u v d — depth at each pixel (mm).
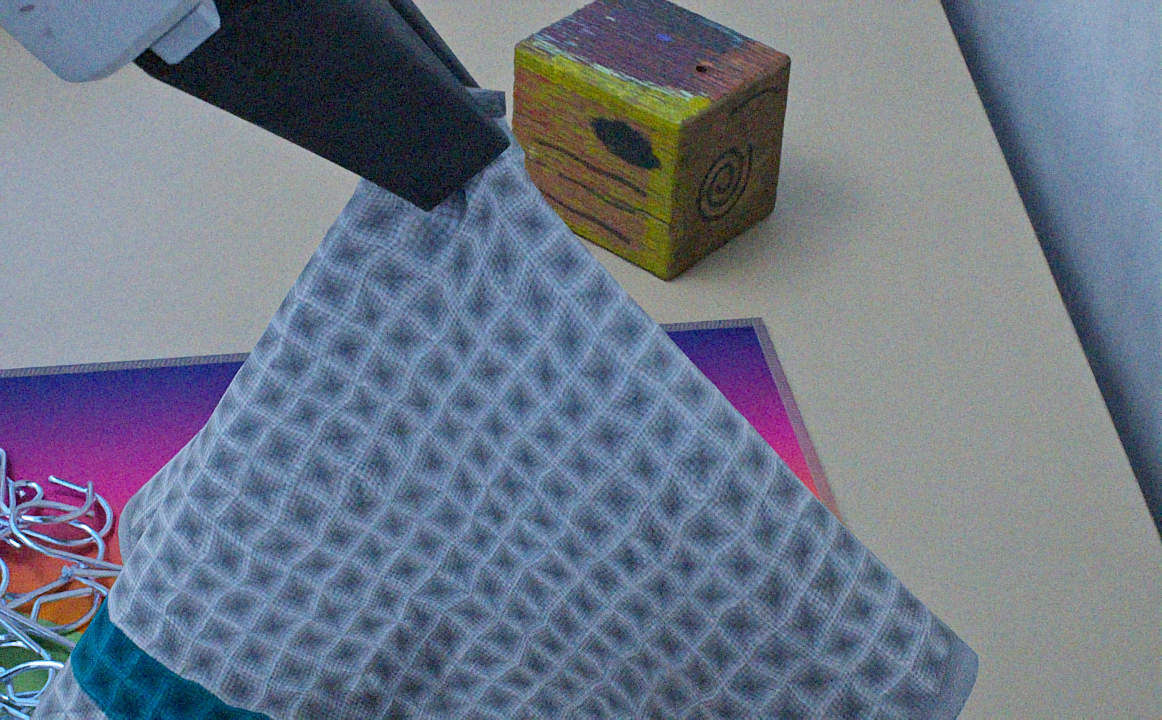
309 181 982
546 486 495
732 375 897
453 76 454
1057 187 1095
